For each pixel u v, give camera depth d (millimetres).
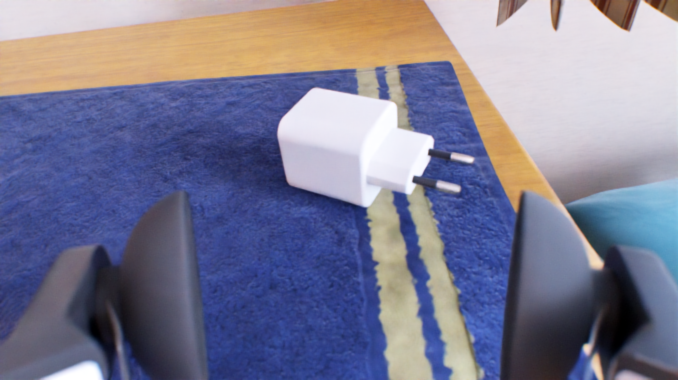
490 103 259
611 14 279
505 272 166
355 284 168
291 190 211
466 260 172
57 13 428
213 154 237
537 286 69
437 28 341
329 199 203
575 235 77
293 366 146
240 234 193
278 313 162
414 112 251
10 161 249
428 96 262
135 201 215
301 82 287
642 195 416
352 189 187
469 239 180
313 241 186
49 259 191
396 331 153
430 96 262
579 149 597
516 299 69
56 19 432
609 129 579
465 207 193
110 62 346
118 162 239
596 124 572
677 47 510
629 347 55
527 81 522
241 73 313
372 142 179
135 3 429
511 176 211
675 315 61
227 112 267
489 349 145
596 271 81
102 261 87
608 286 78
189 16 441
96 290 80
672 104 562
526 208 77
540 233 73
